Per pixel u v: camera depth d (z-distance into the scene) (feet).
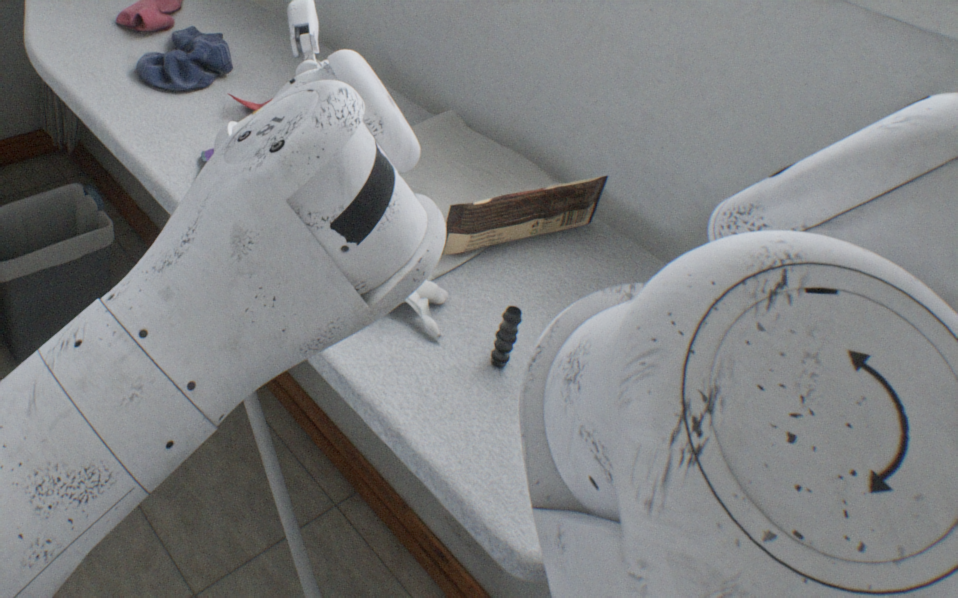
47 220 6.019
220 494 5.103
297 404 5.535
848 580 0.526
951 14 2.046
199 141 3.093
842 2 2.272
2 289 5.419
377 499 4.984
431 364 2.246
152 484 1.147
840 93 2.340
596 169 3.089
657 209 2.924
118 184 7.217
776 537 0.533
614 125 2.973
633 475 0.571
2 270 5.295
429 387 2.178
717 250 0.613
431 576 4.733
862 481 0.545
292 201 1.198
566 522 0.690
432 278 2.528
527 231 2.681
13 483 1.054
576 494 0.779
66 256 5.543
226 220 1.160
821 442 0.553
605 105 2.980
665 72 2.755
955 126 0.665
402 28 3.737
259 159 1.185
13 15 7.162
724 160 2.673
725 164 2.674
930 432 0.556
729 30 2.545
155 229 6.751
